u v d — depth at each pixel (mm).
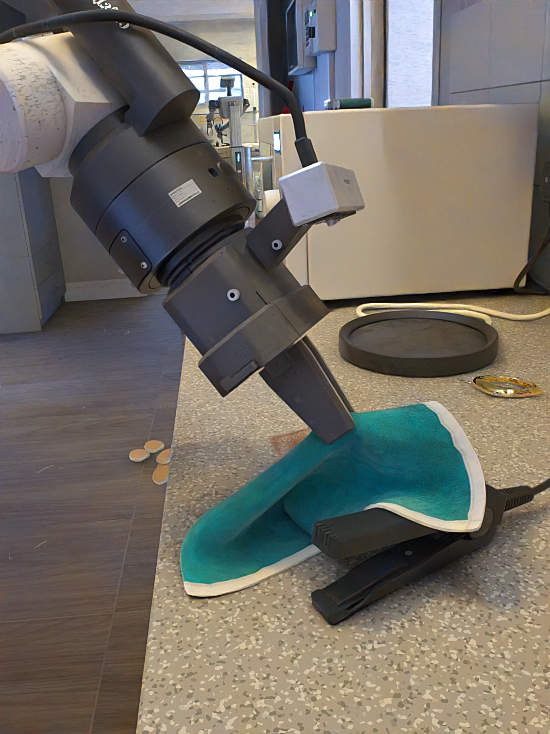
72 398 3034
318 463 390
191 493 485
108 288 4797
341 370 709
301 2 2873
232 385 334
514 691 302
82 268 4745
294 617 357
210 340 353
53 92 339
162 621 359
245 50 9229
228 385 334
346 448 396
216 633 348
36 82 332
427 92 2247
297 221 320
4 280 3978
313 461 386
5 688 1438
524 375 670
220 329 350
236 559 399
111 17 324
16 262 3946
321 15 2433
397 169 880
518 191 905
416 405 385
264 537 420
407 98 2251
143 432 2657
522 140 881
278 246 357
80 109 344
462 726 286
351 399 634
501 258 937
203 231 357
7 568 1851
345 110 850
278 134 873
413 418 375
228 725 293
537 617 347
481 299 954
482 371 686
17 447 2579
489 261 937
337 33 2447
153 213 344
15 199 3819
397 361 678
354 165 874
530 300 937
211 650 337
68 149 362
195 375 715
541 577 377
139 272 361
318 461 389
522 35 992
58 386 3187
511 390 617
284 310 349
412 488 388
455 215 909
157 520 2052
